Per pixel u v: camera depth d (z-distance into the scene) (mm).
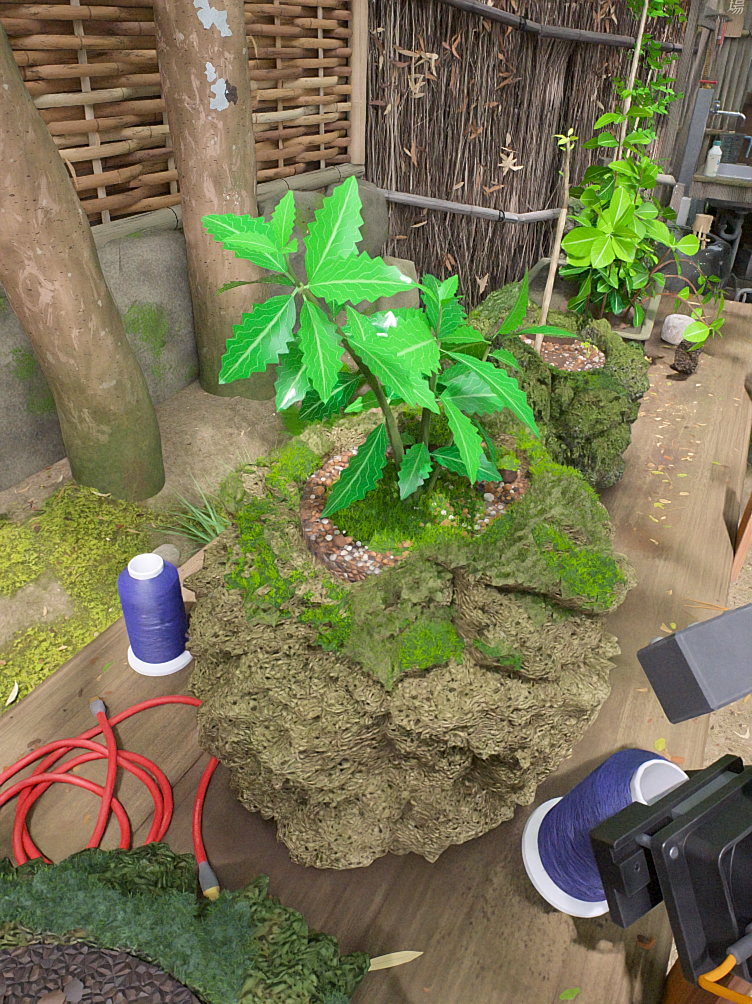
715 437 1223
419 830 544
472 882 563
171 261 1768
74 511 1442
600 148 3307
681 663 257
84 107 1611
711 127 4399
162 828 585
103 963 304
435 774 522
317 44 2285
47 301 1219
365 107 2588
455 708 468
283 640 505
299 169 2389
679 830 295
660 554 936
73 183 1626
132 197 1786
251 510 605
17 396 1446
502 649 472
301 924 305
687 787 326
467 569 493
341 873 566
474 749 483
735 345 1609
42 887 307
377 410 1266
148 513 1530
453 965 509
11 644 1267
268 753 482
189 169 1560
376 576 515
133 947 306
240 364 362
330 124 2536
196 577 596
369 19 2479
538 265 1658
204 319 1776
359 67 2494
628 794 358
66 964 302
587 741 682
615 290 1296
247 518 592
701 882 290
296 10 2143
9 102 1005
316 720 485
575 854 389
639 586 880
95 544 1427
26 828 581
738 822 294
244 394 1885
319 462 634
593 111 3132
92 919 302
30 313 1237
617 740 684
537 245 3406
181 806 611
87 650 760
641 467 1127
